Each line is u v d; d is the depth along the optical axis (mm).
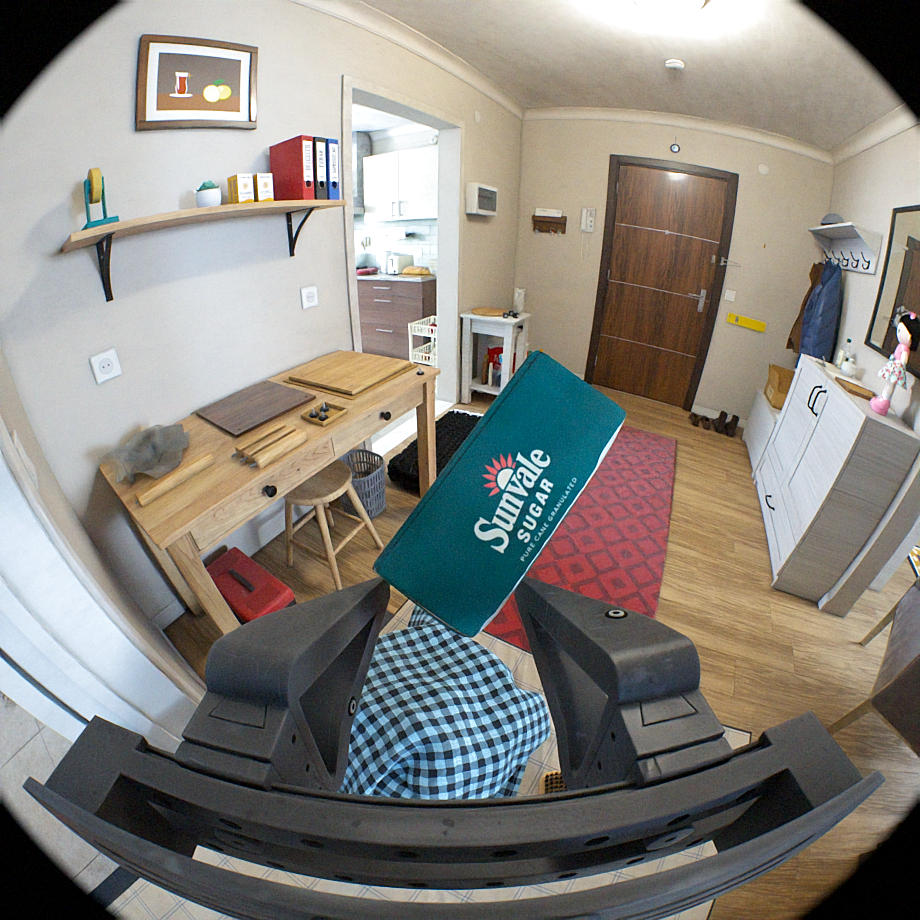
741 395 2777
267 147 1040
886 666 669
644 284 2800
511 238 3053
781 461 1743
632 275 2815
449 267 2483
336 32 957
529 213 2964
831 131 1116
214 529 843
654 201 2408
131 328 900
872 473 985
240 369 1336
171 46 523
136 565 1098
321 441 1065
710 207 2203
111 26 323
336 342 1754
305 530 1798
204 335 1151
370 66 1196
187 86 660
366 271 3525
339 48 1020
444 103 1712
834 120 980
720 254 2345
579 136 2394
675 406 3173
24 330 586
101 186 552
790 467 1588
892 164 777
